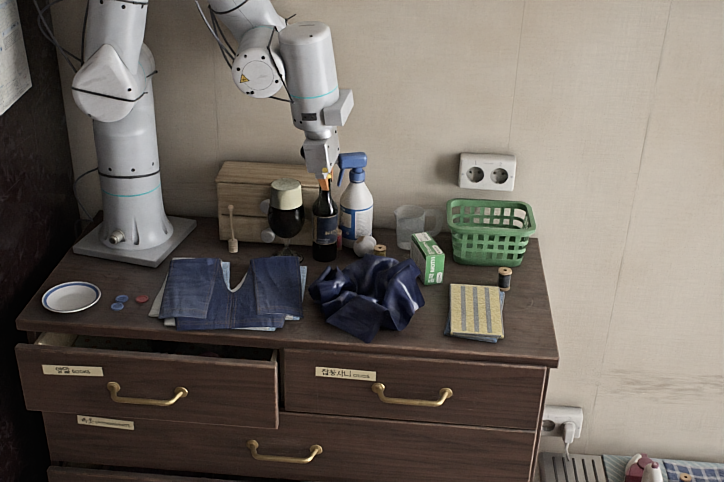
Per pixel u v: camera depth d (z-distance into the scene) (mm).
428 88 1892
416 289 1713
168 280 1789
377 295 1770
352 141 1964
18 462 1850
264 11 1727
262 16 1729
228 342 1666
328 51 1654
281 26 1763
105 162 1819
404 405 1693
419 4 1809
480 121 1917
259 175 1924
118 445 1801
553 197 1988
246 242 1969
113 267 1859
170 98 1950
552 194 1985
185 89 1938
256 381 1624
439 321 1717
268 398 1641
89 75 1653
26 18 1758
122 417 1693
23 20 1745
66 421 1782
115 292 1775
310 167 1773
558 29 1810
